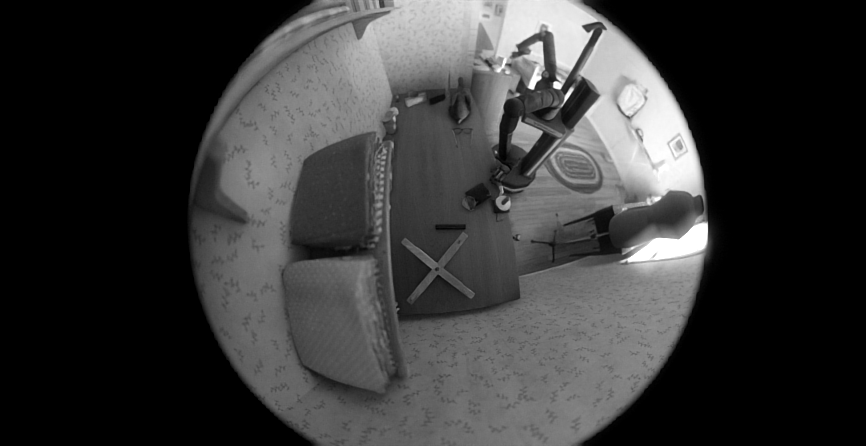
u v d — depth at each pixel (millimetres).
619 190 1742
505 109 520
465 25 510
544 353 283
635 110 864
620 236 529
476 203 822
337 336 179
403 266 744
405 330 572
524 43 585
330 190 260
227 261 76
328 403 114
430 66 873
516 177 1428
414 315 763
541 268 1466
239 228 111
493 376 251
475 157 892
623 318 236
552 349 286
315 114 295
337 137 434
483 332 501
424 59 799
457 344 438
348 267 210
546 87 659
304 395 100
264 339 100
